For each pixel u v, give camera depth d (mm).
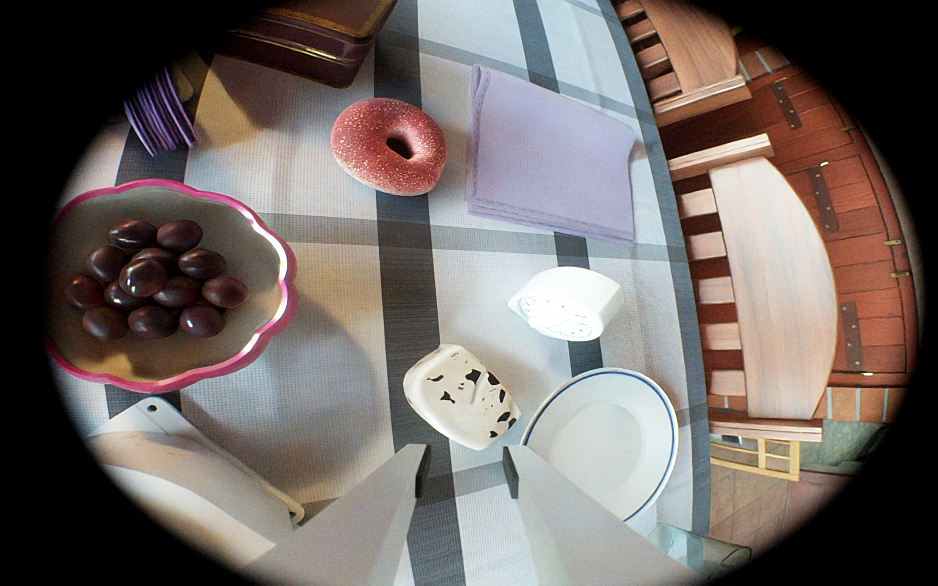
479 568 259
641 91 467
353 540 62
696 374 418
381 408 248
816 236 383
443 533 252
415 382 239
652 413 358
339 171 259
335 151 246
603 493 320
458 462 267
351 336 246
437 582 242
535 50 382
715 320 1187
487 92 321
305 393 227
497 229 317
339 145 242
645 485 340
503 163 327
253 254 207
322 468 223
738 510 1755
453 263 291
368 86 279
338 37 211
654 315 397
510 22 373
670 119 501
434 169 274
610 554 58
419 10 316
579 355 338
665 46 491
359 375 245
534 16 395
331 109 262
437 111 307
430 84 307
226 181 223
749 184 432
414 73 302
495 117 331
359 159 244
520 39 374
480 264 303
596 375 325
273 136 240
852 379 844
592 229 367
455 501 261
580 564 55
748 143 409
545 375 316
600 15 469
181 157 211
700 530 392
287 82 249
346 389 239
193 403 197
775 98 958
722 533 1670
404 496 87
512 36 369
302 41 214
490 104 326
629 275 387
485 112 326
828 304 374
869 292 815
